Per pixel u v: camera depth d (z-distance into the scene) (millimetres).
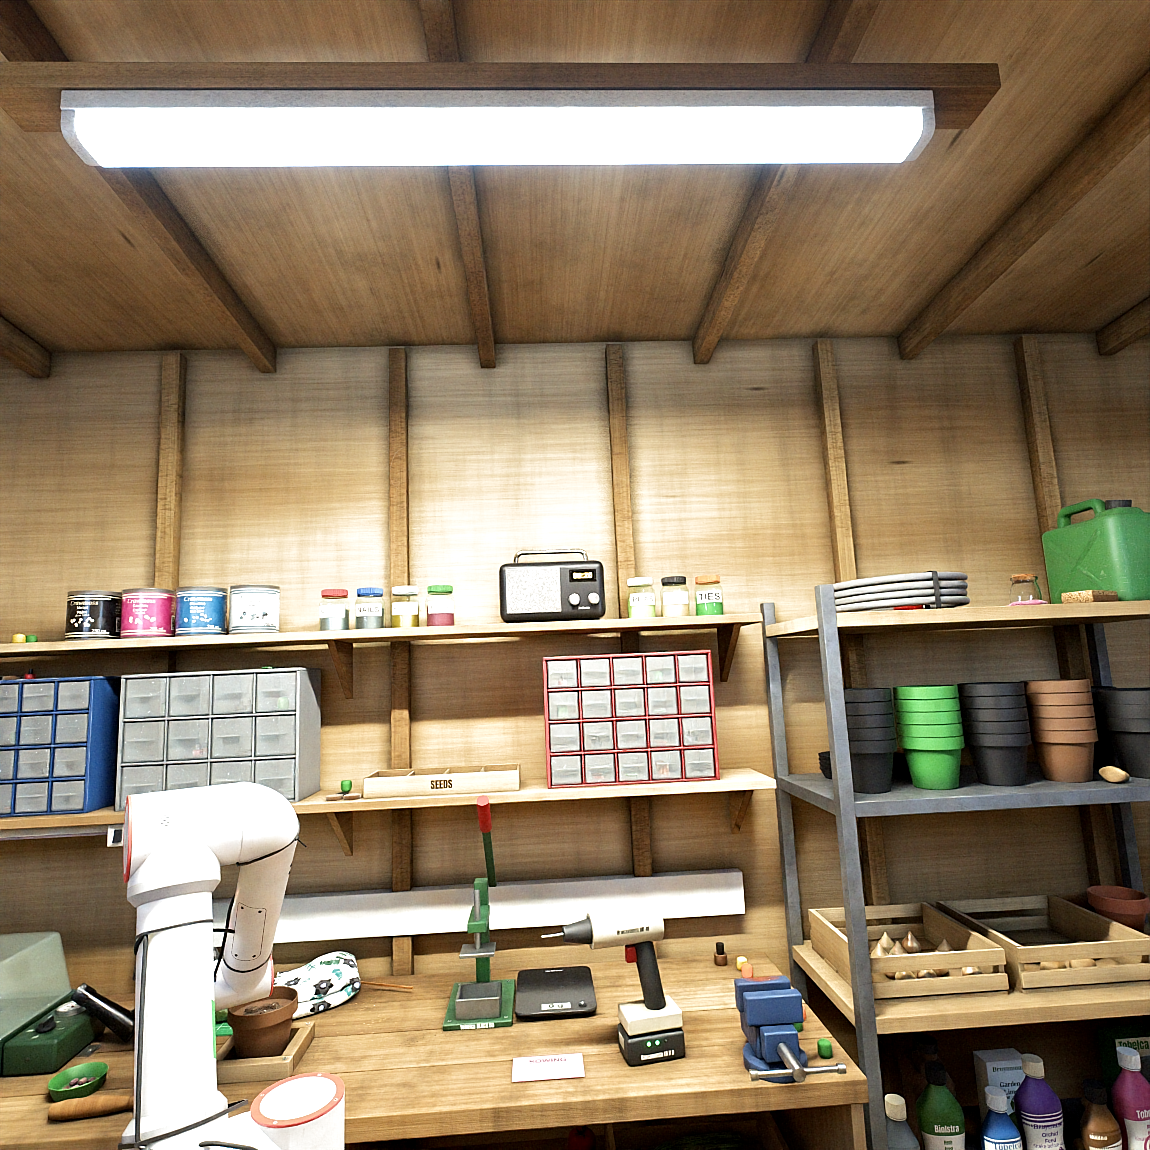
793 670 1876
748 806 1819
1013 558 1949
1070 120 1290
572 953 1747
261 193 1375
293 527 1868
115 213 1409
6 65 933
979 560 1944
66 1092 1213
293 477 1888
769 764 1837
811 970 1585
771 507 1938
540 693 1836
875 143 1008
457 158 1001
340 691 1813
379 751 1796
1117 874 1838
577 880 1739
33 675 1615
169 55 1086
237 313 1678
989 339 2042
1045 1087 1447
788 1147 1419
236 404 1910
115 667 1795
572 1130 1594
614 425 1910
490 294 1737
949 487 1971
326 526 1873
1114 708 1548
